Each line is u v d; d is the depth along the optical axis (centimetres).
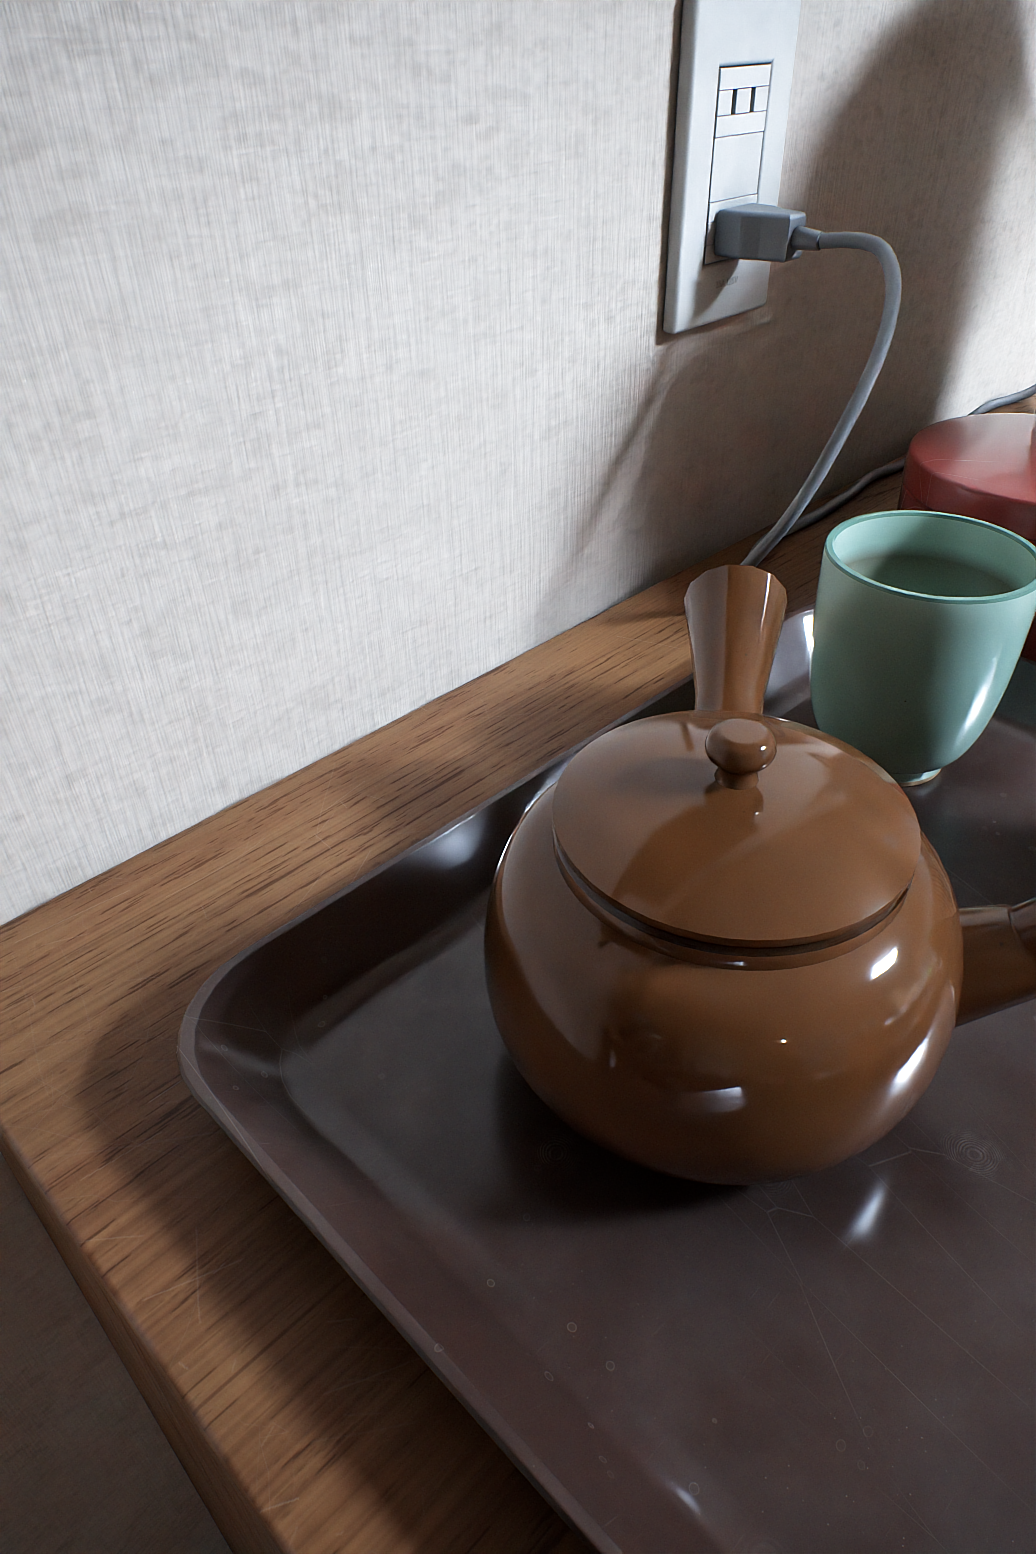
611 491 46.8
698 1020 19.8
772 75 41.6
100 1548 53.8
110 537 30.7
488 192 35.1
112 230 27.2
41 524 29.1
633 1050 20.3
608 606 50.5
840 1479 19.1
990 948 22.9
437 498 39.4
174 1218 23.9
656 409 46.6
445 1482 19.5
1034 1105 25.5
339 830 35.1
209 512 32.7
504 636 45.8
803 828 20.9
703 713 25.0
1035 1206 23.4
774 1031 19.6
